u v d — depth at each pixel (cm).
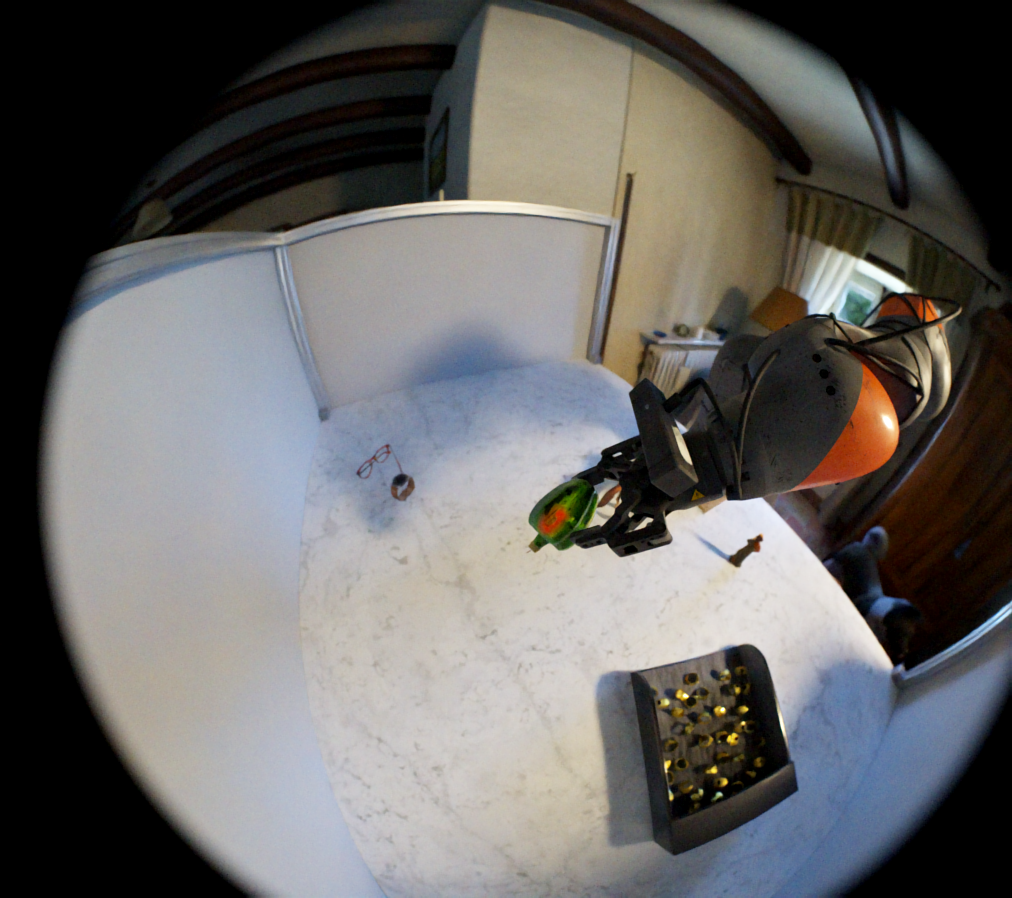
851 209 64.8
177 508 18.1
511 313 107.0
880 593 72.5
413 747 32.0
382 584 52.3
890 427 13.3
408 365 101.9
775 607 53.1
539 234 86.9
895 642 49.1
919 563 75.7
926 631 62.2
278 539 45.4
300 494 62.0
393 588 52.1
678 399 22.9
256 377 44.6
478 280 91.4
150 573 10.8
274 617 34.8
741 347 52.6
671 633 50.0
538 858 19.9
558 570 59.0
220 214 93.5
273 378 53.6
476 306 98.5
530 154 72.3
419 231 69.0
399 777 27.5
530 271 97.0
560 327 121.5
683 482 19.9
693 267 146.8
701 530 68.8
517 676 43.4
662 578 58.8
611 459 35.0
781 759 25.4
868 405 13.6
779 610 52.4
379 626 46.1
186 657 12.0
